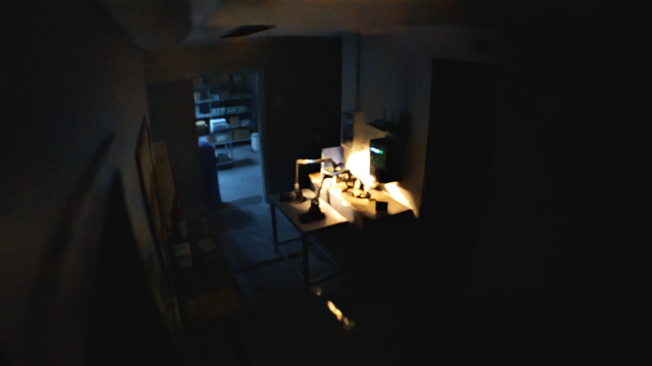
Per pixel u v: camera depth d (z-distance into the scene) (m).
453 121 4.034
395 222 3.077
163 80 3.871
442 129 3.971
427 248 4.030
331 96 5.215
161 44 2.127
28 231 0.175
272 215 3.756
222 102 8.361
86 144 0.427
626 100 0.851
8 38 0.125
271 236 4.314
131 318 0.746
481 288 1.729
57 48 0.272
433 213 4.415
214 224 4.572
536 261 1.379
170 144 4.036
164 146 2.989
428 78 2.607
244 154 7.758
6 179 0.145
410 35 2.673
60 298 0.187
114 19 0.723
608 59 0.883
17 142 0.171
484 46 2.006
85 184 0.373
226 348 2.505
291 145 5.147
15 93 0.162
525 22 1.192
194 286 1.921
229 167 6.884
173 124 3.989
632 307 0.845
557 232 1.260
